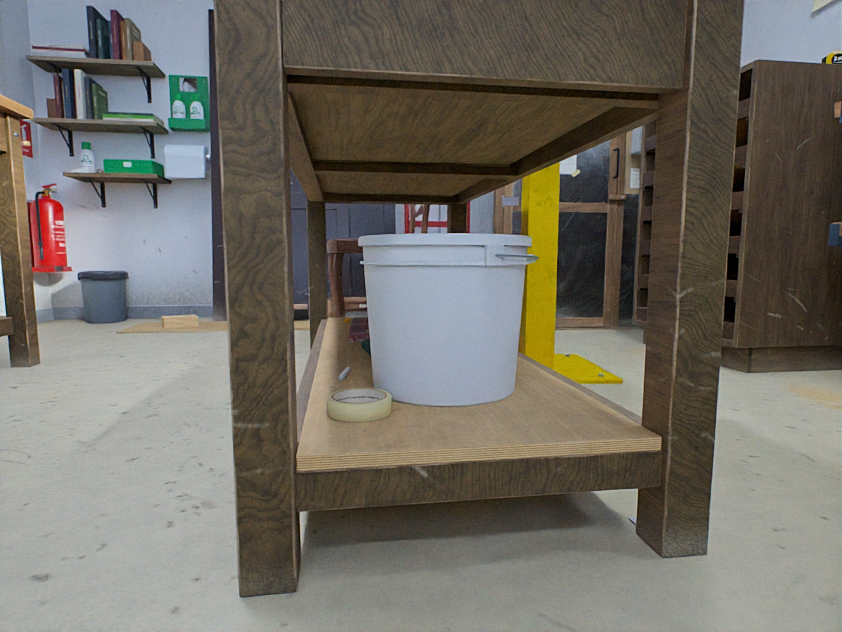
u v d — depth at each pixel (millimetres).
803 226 1726
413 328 787
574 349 2226
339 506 618
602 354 2112
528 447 645
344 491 617
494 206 2699
